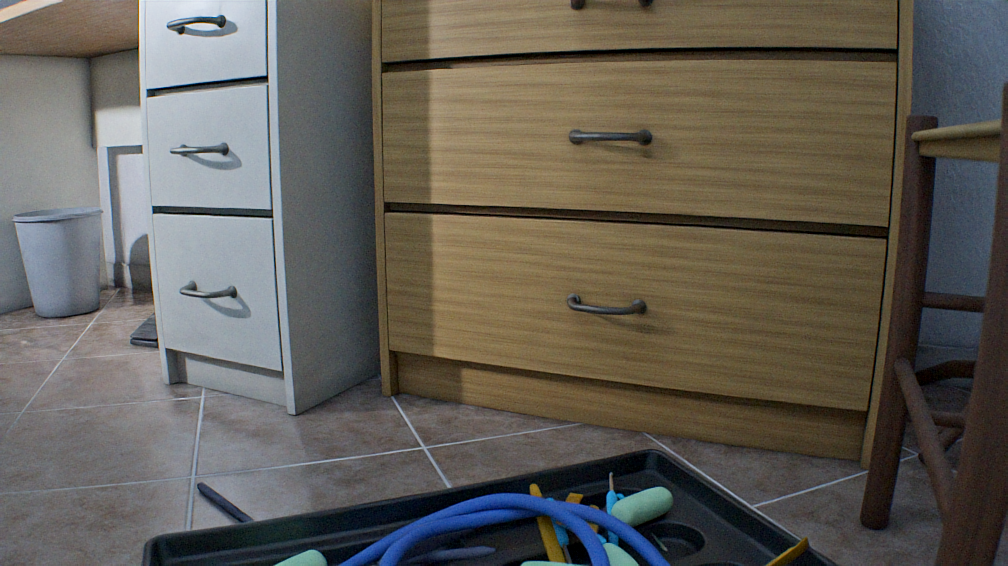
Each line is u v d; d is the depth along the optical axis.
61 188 1.849
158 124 1.098
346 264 1.181
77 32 1.449
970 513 0.331
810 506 0.797
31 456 0.883
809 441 0.932
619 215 0.979
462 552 0.641
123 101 1.841
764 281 0.896
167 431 1.004
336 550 0.686
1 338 1.463
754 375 0.922
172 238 1.128
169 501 0.797
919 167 0.653
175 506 0.786
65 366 1.285
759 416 0.956
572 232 0.991
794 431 0.939
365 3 1.157
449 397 1.157
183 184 1.096
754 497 0.826
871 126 0.808
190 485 0.841
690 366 0.956
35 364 1.288
